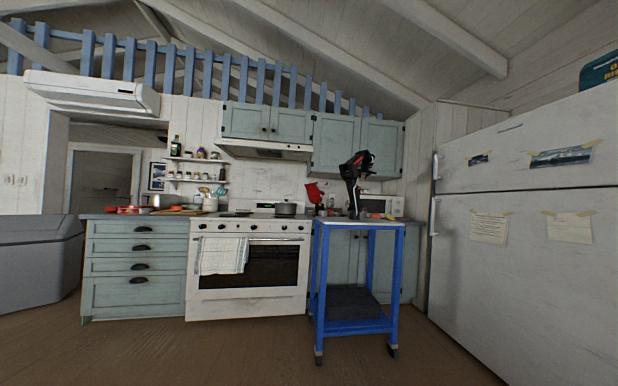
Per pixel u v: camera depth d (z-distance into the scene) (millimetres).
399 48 1561
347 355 826
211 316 976
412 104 1923
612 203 492
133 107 1371
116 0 2061
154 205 1184
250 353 816
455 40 1251
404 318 1114
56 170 1437
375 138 1474
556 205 594
